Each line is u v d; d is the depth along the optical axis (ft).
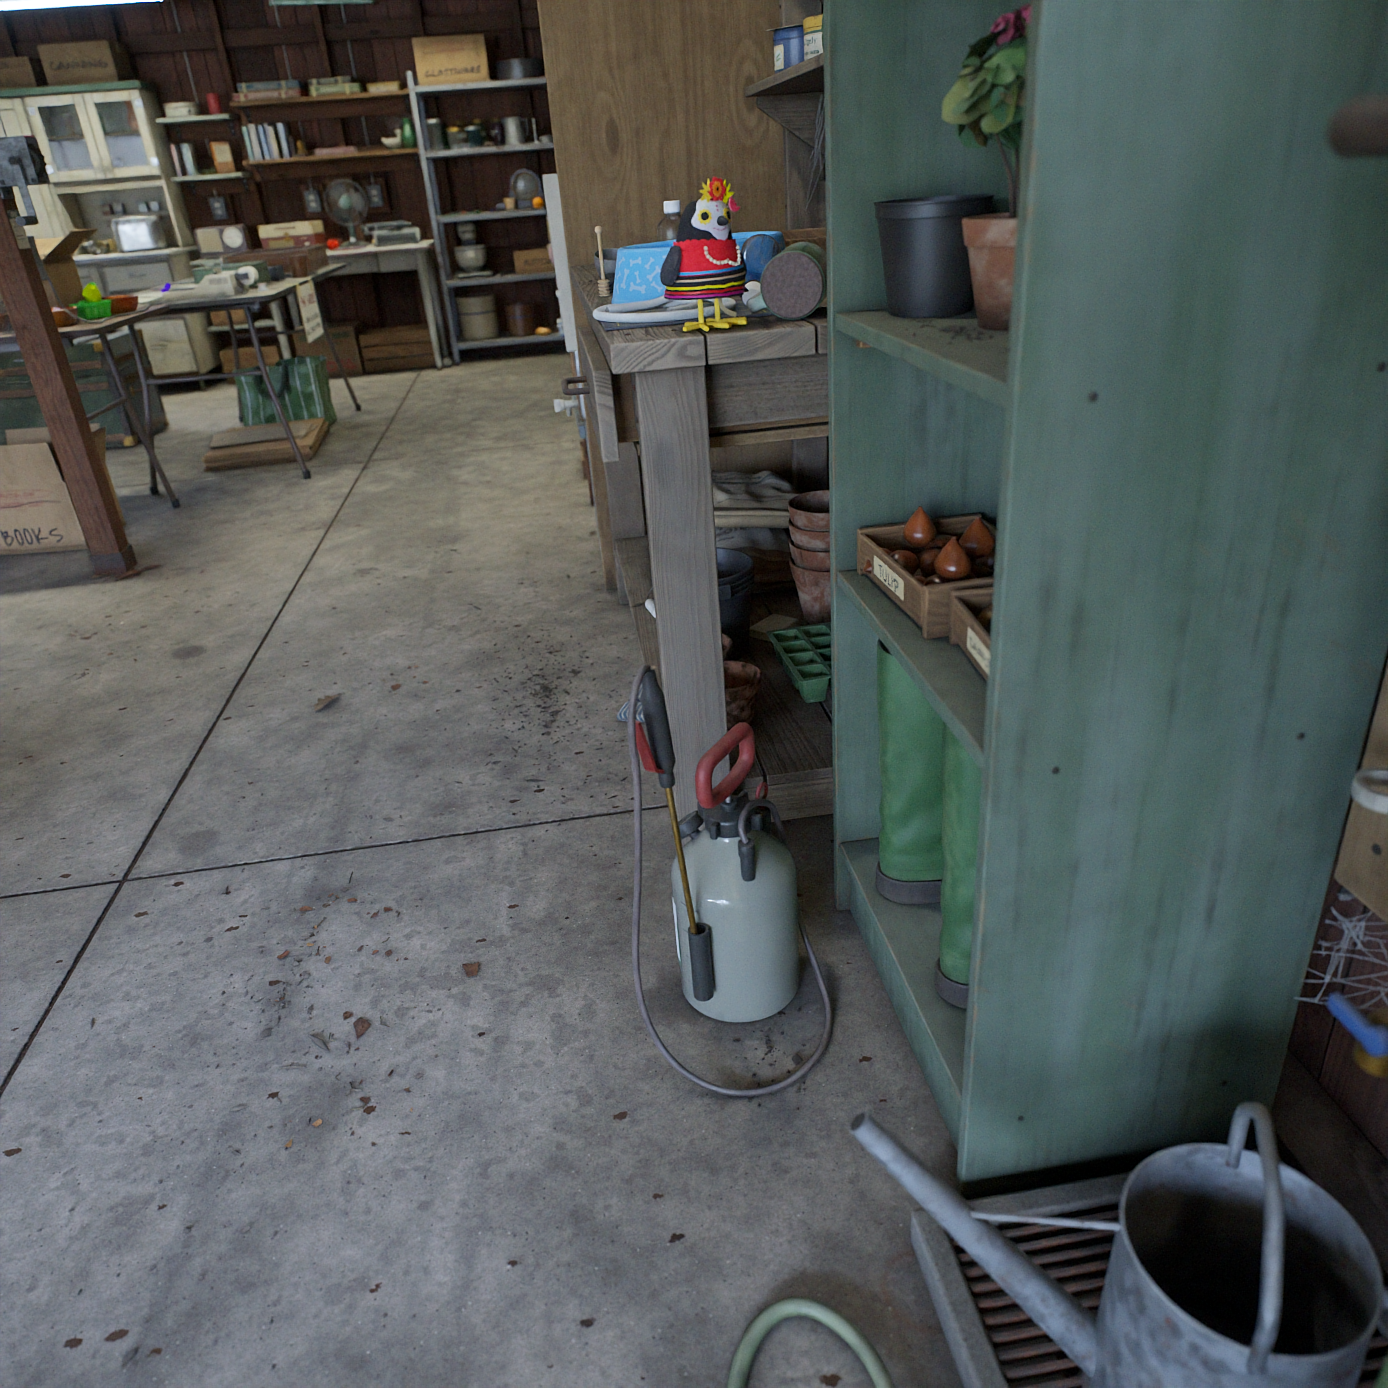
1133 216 2.338
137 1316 3.614
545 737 7.184
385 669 8.413
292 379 16.978
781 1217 3.778
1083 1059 3.531
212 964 5.273
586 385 5.438
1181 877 3.231
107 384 16.745
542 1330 3.468
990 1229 2.907
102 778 7.111
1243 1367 2.409
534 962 5.113
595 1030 4.674
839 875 5.194
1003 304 3.258
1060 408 2.511
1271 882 3.294
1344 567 2.821
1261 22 2.201
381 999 4.954
